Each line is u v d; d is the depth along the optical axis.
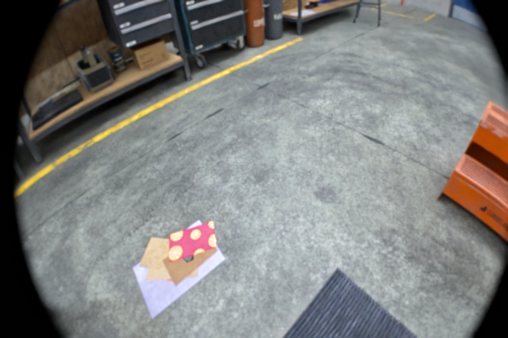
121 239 1.005
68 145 1.571
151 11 1.633
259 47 2.634
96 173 1.328
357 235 0.951
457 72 2.004
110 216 1.098
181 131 1.560
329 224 0.997
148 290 0.843
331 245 0.930
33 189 1.270
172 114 1.726
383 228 0.963
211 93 1.914
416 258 0.857
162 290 0.842
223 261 0.914
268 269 0.881
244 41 2.564
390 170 1.189
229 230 1.010
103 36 1.910
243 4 2.375
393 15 3.581
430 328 0.682
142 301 0.815
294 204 1.082
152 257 0.935
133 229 1.040
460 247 0.862
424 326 0.690
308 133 1.450
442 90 1.757
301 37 2.809
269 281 0.849
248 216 1.053
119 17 1.491
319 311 0.756
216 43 2.297
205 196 1.152
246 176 1.228
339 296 0.784
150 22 1.644
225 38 2.328
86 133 1.658
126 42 1.604
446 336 0.652
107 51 1.994
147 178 1.268
